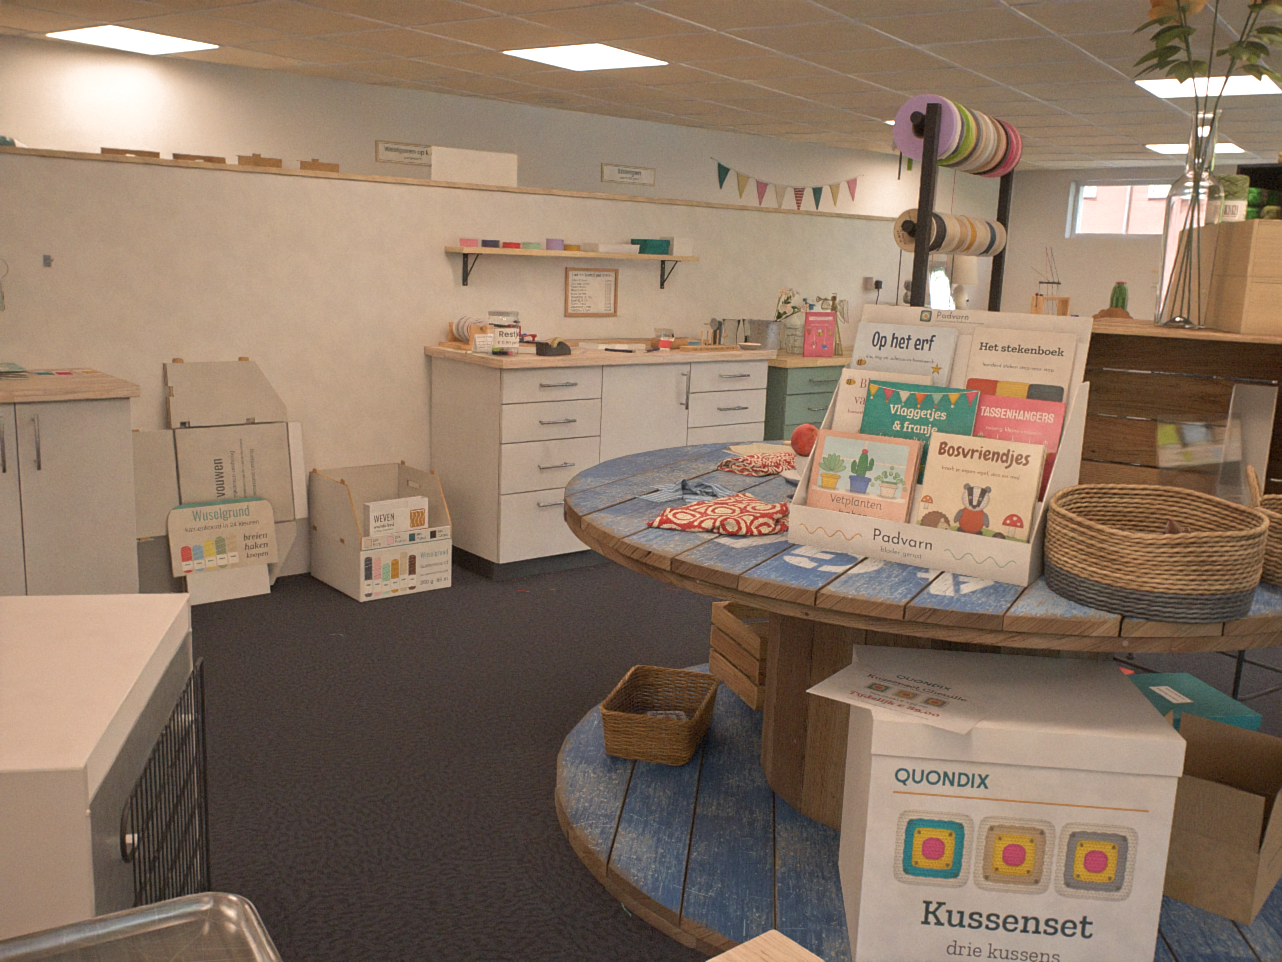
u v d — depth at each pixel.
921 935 2.074
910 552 2.192
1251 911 2.304
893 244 6.680
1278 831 2.400
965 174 10.950
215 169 4.196
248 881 2.427
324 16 5.001
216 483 4.310
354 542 4.325
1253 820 2.272
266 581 4.399
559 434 4.675
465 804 2.800
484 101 7.580
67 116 6.045
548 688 3.562
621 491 2.761
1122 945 2.043
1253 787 2.573
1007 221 2.873
